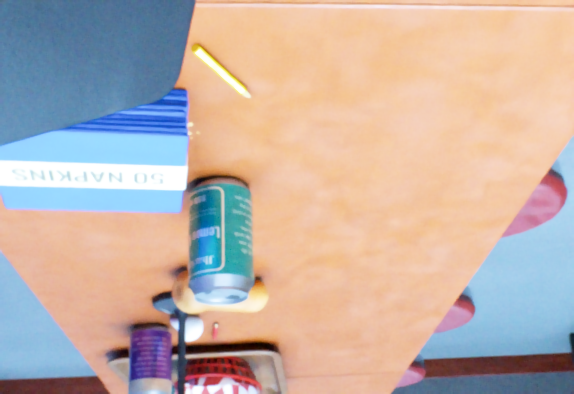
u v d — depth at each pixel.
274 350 1.615
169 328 1.429
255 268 1.183
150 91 0.093
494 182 0.972
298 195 0.967
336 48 0.702
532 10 0.673
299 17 0.660
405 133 0.848
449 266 1.233
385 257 1.179
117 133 0.713
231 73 0.726
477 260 1.217
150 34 0.088
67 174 0.771
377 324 1.495
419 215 1.047
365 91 0.768
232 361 1.602
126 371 1.621
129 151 0.741
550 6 0.672
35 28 0.076
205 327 1.438
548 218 1.911
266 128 0.819
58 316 1.326
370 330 1.529
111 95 0.089
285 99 0.772
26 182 0.780
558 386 6.654
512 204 1.035
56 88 0.082
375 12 0.661
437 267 1.233
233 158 0.872
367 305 1.384
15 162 0.743
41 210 0.957
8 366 4.585
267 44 0.690
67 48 0.080
